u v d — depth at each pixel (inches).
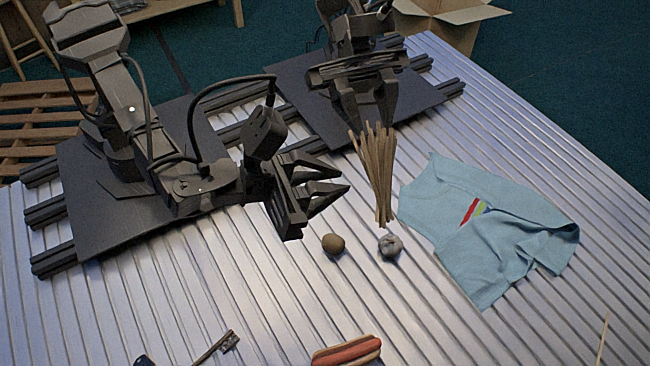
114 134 31.21
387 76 21.75
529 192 35.51
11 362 26.01
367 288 30.49
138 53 112.93
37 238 32.70
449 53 50.65
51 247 32.19
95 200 33.14
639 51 120.30
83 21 20.34
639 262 31.69
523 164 38.67
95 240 30.67
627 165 87.32
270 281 30.77
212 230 33.59
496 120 42.67
